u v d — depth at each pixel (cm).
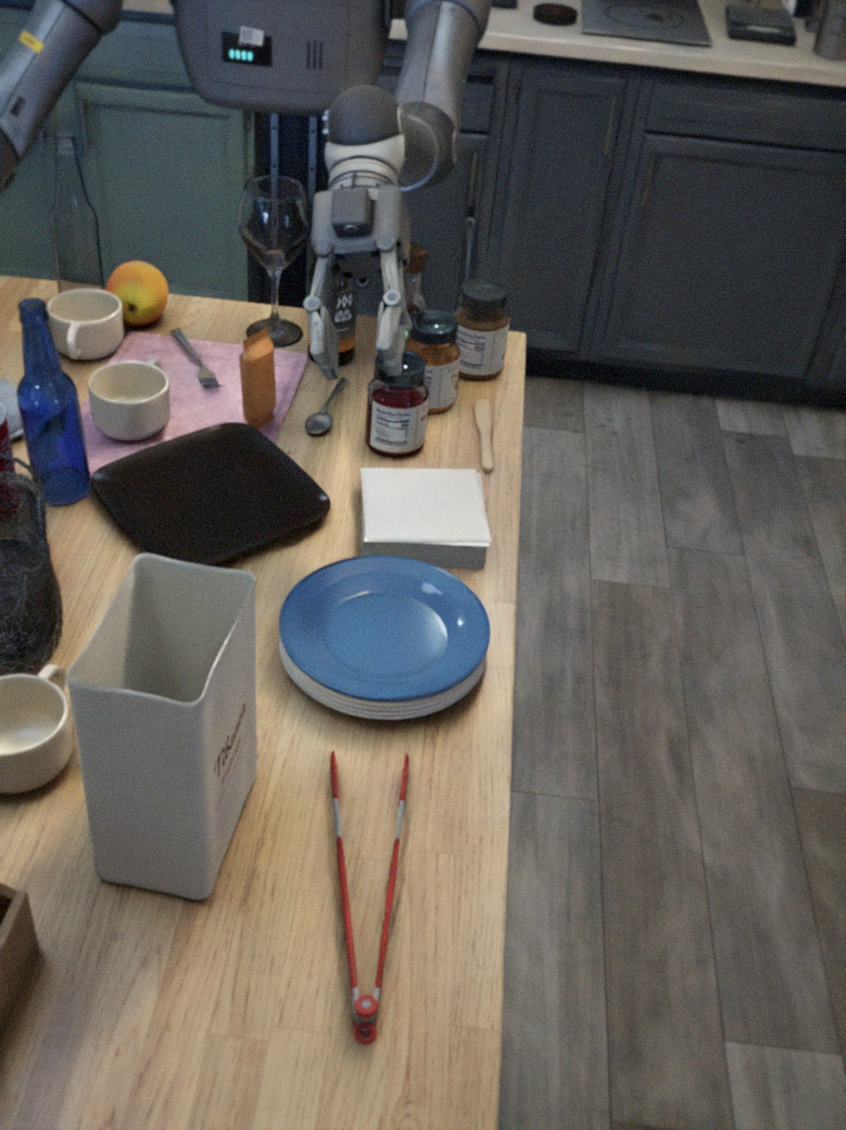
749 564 278.4
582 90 277.7
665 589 269.3
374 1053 84.3
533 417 319.4
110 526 126.3
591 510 289.9
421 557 124.5
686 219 295.8
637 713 239.3
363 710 105.6
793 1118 178.4
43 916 90.6
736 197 291.3
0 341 152.8
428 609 116.1
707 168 287.5
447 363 143.0
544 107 281.7
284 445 140.0
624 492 296.6
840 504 299.6
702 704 242.6
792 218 293.4
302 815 99.6
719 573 275.1
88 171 303.5
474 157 286.0
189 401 145.0
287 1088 81.9
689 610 264.4
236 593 90.4
